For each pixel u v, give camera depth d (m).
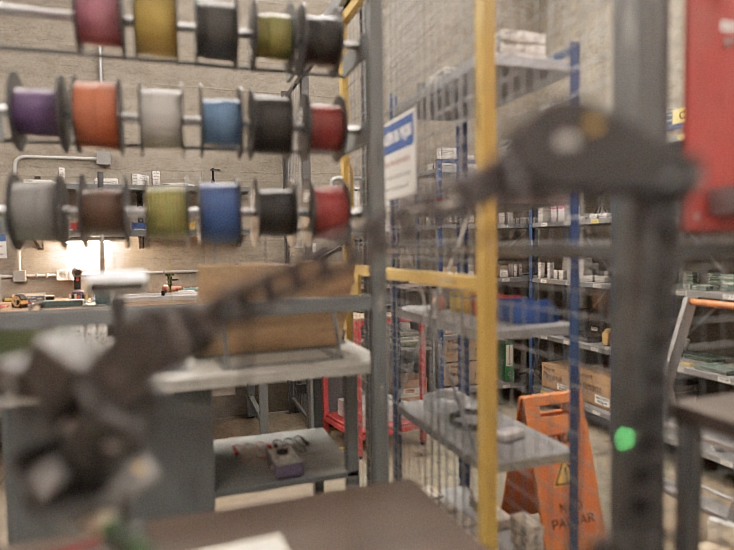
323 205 1.522
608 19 3.928
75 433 0.512
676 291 0.439
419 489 1.081
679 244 0.437
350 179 2.317
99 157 3.598
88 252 3.646
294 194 1.504
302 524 0.952
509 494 2.331
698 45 0.958
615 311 1.024
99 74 3.600
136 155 3.714
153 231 1.416
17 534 1.496
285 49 1.503
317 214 1.516
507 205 0.462
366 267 2.108
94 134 1.347
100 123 1.333
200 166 3.848
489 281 1.314
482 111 1.291
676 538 0.987
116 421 0.496
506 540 1.979
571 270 1.708
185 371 1.472
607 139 0.415
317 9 4.064
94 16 1.332
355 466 1.820
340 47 1.524
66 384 0.498
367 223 0.470
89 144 1.374
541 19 4.630
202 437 1.640
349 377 1.800
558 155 0.420
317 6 4.063
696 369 2.827
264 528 0.941
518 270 4.241
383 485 1.102
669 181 0.407
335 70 1.576
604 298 4.049
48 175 3.553
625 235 0.979
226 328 0.491
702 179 0.408
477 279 1.337
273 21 1.475
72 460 0.515
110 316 1.292
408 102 2.080
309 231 1.559
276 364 1.528
